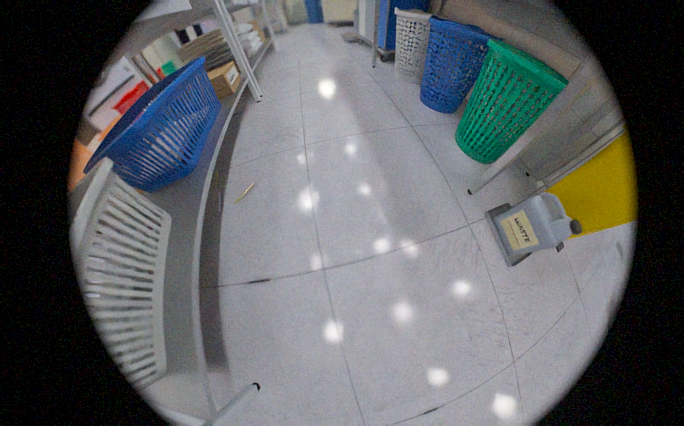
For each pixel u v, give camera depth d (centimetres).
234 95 67.7
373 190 63.4
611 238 43.1
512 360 31.8
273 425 26.4
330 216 59.2
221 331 40.5
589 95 25.2
